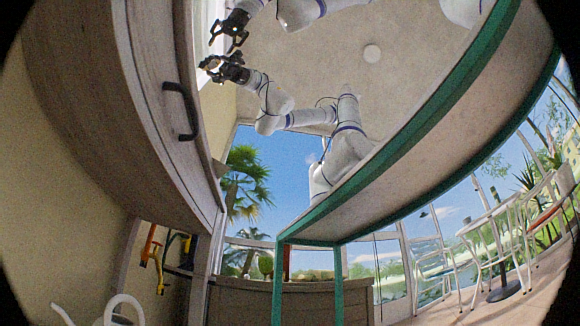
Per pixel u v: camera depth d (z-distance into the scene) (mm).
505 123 166
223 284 668
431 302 1059
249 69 634
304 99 2063
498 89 123
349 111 774
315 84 1889
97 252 271
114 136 161
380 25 1219
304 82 1878
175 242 860
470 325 272
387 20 1153
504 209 648
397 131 248
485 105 160
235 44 485
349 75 1753
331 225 588
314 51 1569
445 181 351
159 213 382
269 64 1712
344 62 1634
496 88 124
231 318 578
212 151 1494
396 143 248
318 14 423
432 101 182
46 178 115
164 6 107
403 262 1399
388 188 385
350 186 345
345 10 1168
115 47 76
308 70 1754
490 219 669
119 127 149
